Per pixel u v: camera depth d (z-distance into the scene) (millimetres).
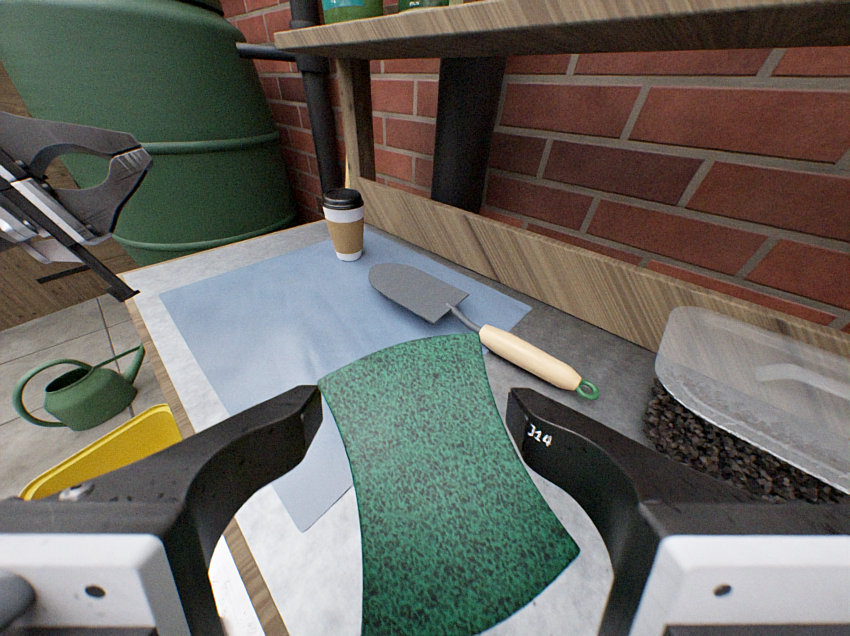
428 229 501
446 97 452
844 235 327
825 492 202
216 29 681
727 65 330
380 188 540
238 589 432
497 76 432
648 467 71
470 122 459
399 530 84
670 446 221
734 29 182
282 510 195
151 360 297
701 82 349
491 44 283
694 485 65
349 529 189
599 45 257
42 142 180
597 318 364
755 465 223
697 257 424
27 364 1309
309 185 1124
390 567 80
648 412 255
